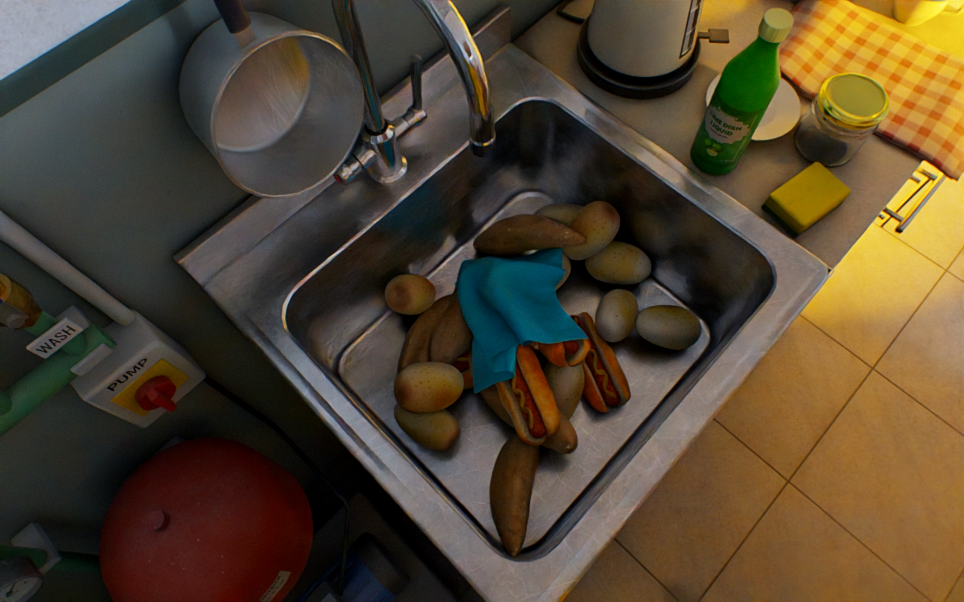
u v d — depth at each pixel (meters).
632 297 0.908
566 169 0.965
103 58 0.526
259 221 0.770
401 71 0.817
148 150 0.613
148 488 0.830
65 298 0.652
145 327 0.716
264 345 0.733
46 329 0.584
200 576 0.800
